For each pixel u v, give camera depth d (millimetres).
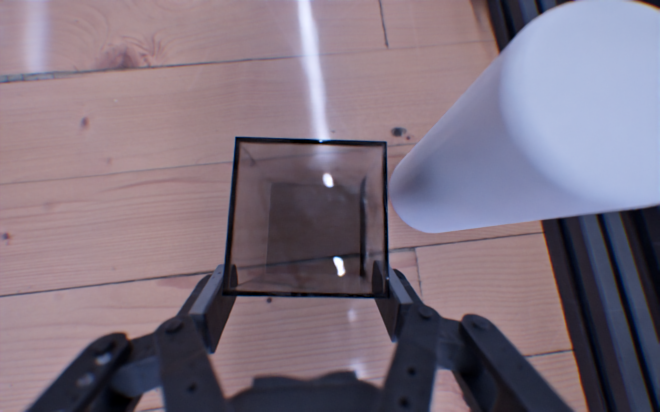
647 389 151
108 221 184
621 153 62
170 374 61
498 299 182
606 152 63
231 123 198
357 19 217
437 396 170
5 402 163
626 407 148
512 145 73
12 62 202
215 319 98
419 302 103
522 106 68
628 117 60
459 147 95
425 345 77
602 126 62
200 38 210
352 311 178
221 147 195
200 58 207
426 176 126
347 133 200
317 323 176
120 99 199
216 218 186
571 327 177
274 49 210
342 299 179
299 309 177
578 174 65
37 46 205
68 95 199
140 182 189
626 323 157
